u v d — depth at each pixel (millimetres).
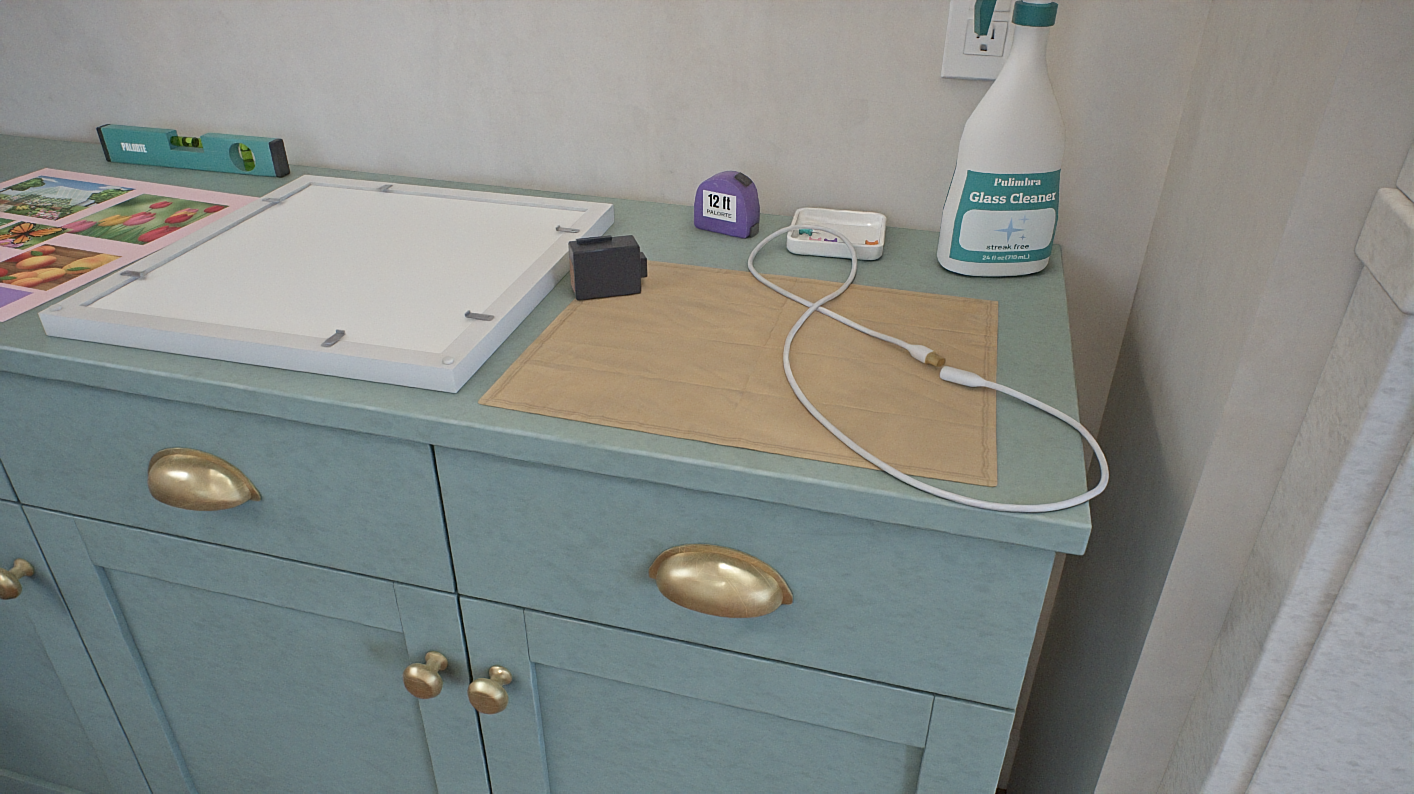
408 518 719
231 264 819
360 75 1052
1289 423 602
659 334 751
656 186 1025
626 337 746
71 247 890
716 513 638
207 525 787
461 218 919
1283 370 587
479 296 770
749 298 809
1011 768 1302
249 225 898
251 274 802
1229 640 668
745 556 647
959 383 681
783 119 953
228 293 770
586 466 631
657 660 726
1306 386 588
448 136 1061
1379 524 538
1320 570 568
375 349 685
